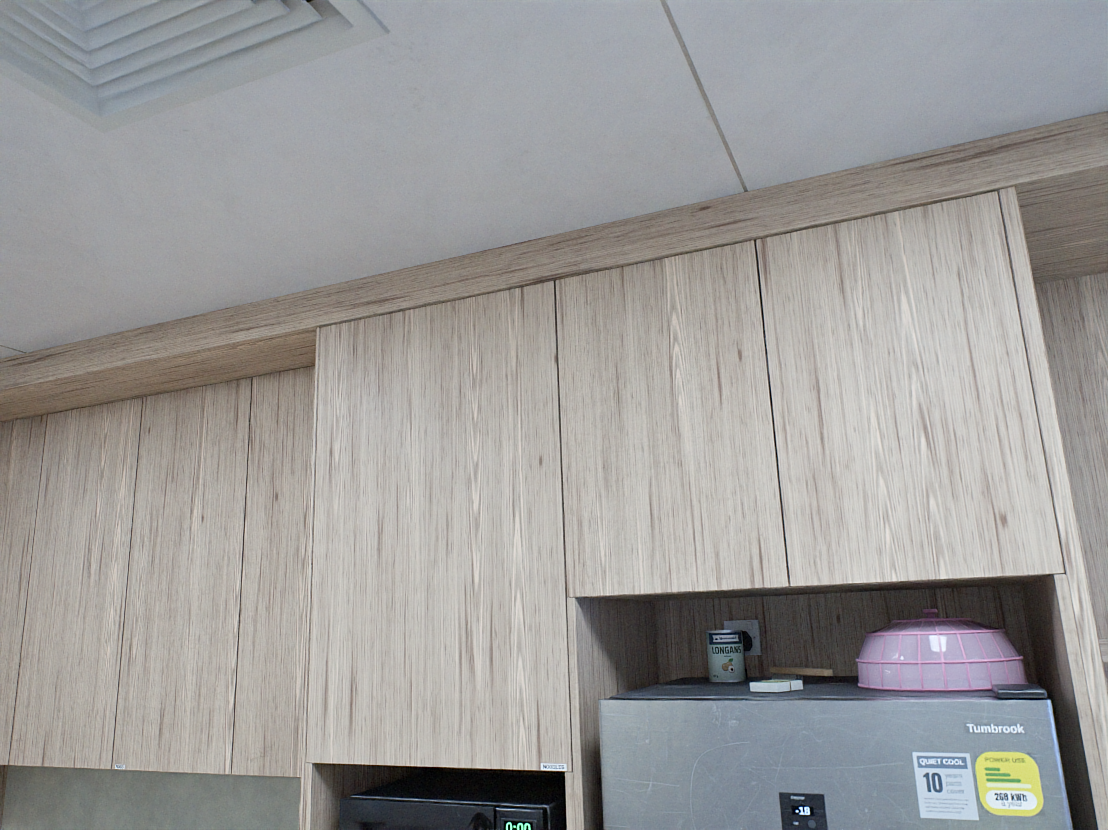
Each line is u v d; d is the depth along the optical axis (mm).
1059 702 1598
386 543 1988
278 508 2457
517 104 1474
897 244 1665
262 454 2523
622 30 1300
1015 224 1587
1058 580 1442
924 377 1594
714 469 1716
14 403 2807
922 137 1620
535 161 1657
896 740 1404
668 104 1489
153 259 2025
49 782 3013
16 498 2916
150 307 2316
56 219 1818
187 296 2250
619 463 1800
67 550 2765
